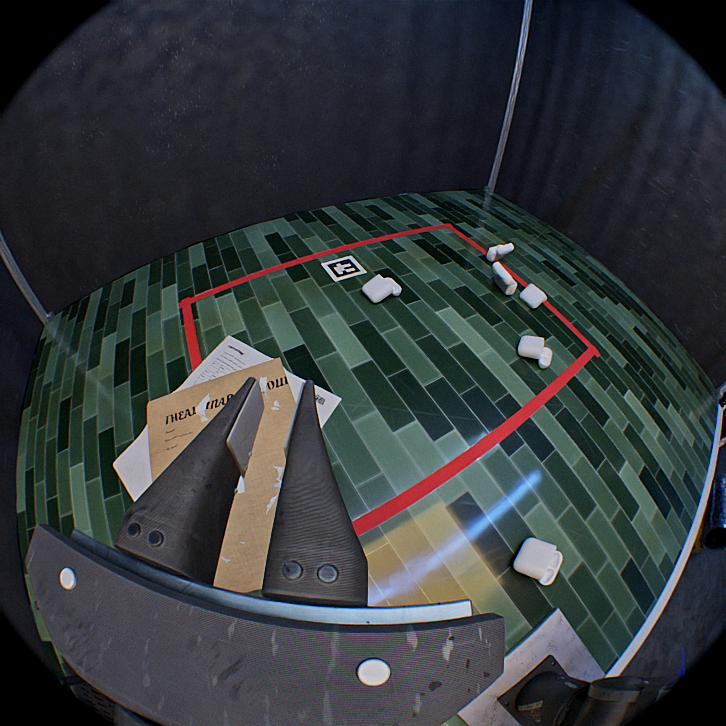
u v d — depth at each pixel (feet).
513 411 1.258
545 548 0.798
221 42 0.932
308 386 0.369
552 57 1.439
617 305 1.915
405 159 2.418
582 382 1.384
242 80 1.244
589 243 2.401
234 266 1.817
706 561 2.085
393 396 1.279
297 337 1.453
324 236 2.079
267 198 2.094
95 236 1.417
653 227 1.652
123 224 1.524
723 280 1.139
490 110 2.281
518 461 1.108
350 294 1.673
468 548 0.894
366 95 1.751
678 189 1.224
